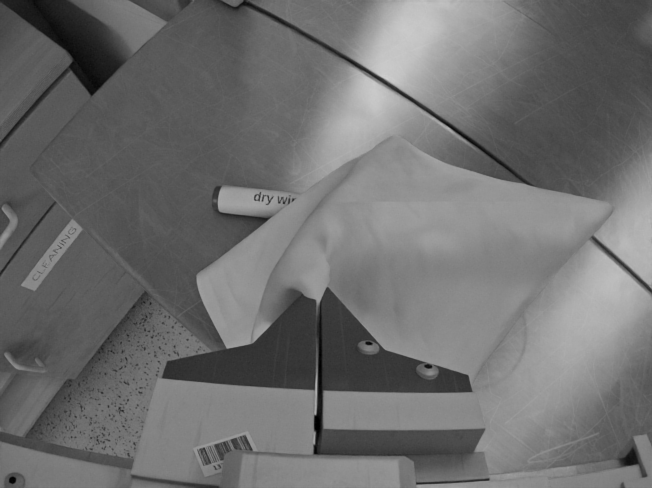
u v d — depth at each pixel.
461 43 0.321
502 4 0.330
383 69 0.317
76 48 0.925
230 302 0.262
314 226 0.182
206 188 0.302
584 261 0.279
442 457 0.111
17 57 0.535
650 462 0.103
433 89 0.312
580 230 0.181
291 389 0.115
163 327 1.209
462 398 0.114
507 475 0.112
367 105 0.311
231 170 0.304
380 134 0.305
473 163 0.298
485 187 0.189
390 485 0.082
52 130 0.592
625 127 0.300
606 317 0.269
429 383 0.121
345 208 0.182
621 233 0.281
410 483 0.085
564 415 0.257
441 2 0.332
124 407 1.162
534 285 0.187
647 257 0.276
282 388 0.115
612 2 0.331
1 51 0.542
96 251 0.874
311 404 0.112
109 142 0.315
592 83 0.310
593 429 0.253
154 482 0.093
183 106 0.318
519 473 0.112
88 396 1.172
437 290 0.179
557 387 0.261
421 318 0.183
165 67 0.328
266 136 0.309
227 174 0.304
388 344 0.187
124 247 0.296
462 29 0.324
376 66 0.318
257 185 0.301
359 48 0.323
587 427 0.253
